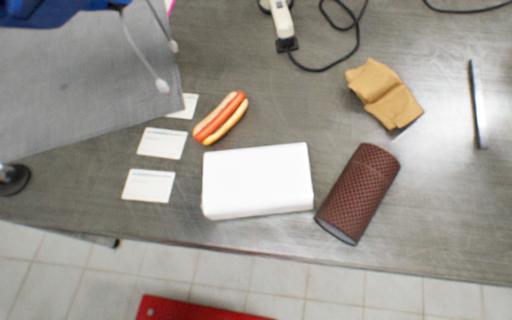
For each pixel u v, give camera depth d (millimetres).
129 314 1264
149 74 775
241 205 575
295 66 780
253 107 735
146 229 625
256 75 771
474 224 618
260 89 755
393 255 598
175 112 728
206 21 845
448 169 666
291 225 624
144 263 1343
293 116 724
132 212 640
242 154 613
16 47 817
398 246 605
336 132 705
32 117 732
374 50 796
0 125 725
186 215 636
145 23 842
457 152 681
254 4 867
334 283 1299
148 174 669
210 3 871
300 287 1295
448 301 1264
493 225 617
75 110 737
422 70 769
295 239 613
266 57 793
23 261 1354
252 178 593
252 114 728
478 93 723
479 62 776
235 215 602
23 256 1362
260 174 596
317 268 1324
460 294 1273
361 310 1257
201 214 636
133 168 678
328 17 834
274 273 1319
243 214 601
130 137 709
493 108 723
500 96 736
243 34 824
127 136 710
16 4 344
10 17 404
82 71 782
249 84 761
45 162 687
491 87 746
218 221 630
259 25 836
